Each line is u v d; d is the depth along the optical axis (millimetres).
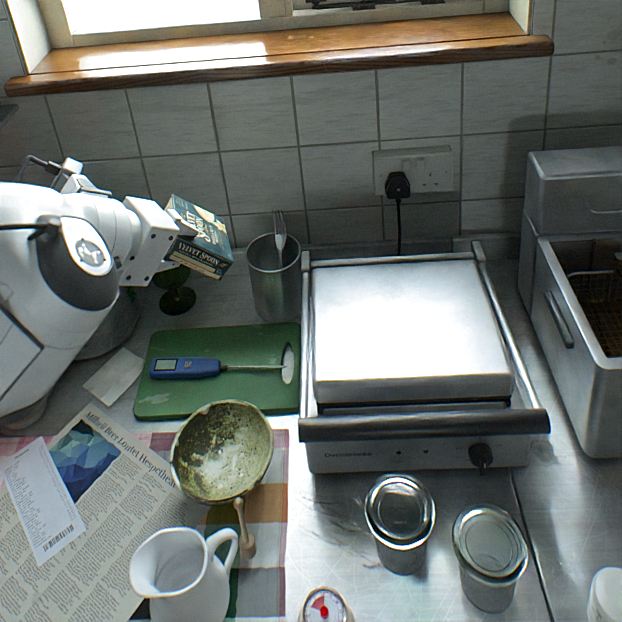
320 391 862
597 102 1138
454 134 1175
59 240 579
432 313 947
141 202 773
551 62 1108
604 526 826
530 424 763
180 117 1176
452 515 856
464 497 875
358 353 897
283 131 1183
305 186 1234
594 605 716
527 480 886
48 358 563
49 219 602
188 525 875
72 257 568
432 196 1236
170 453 906
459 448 871
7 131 1200
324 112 1163
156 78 1104
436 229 1270
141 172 1231
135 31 1232
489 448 860
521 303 1162
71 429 1024
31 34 1172
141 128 1189
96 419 1035
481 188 1225
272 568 820
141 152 1213
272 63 1091
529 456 915
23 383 564
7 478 961
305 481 915
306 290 1033
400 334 919
